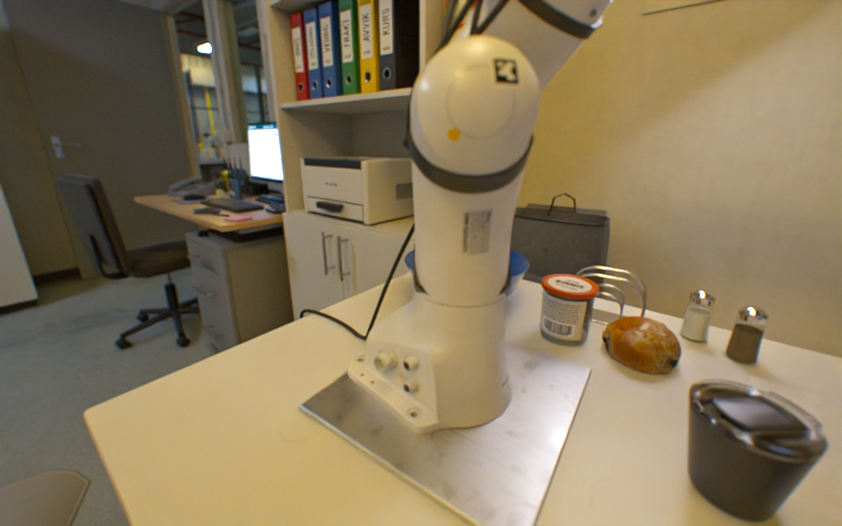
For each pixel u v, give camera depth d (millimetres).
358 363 486
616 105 1023
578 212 1049
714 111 895
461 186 292
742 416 297
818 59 771
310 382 473
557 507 312
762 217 883
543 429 387
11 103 2402
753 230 898
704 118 910
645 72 965
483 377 390
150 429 393
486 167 274
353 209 1265
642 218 1045
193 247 1661
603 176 1085
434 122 255
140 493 321
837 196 798
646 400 445
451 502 307
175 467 347
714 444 294
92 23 2518
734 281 944
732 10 836
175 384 467
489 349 387
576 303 536
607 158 1068
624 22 969
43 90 2389
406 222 1318
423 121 261
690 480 339
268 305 1682
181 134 3061
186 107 3093
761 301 919
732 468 286
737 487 289
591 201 1122
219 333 1699
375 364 426
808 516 306
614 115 1032
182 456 359
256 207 1682
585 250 908
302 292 1546
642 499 320
